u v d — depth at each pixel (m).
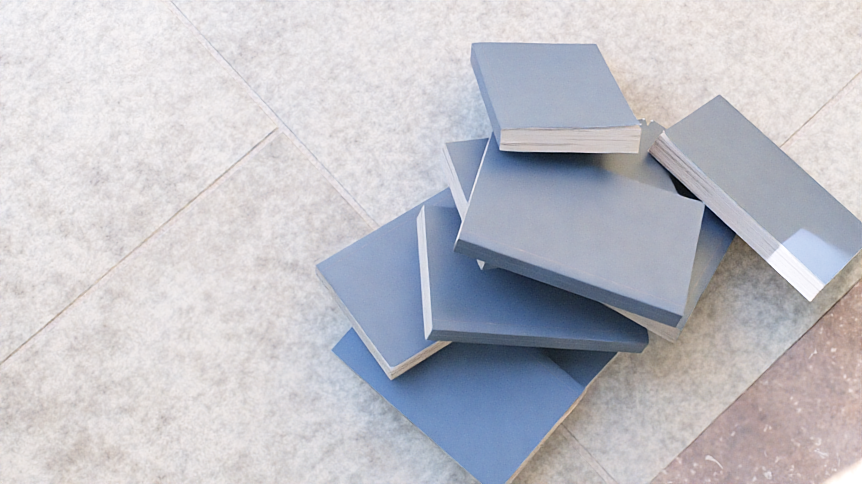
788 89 1.414
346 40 1.428
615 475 1.316
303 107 1.409
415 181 1.389
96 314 1.355
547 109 1.271
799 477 1.315
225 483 1.314
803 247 1.296
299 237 1.375
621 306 1.218
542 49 1.389
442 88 1.414
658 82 1.416
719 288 1.361
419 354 1.270
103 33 1.430
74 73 1.419
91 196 1.386
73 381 1.339
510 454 1.275
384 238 1.316
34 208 1.383
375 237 1.316
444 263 1.255
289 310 1.356
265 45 1.426
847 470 1.317
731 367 1.342
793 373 1.340
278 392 1.336
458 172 1.264
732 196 1.299
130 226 1.378
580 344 1.266
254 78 1.417
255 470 1.317
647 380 1.338
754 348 1.346
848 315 1.354
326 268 1.297
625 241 1.238
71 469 1.317
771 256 1.293
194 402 1.333
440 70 1.419
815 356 1.344
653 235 1.249
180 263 1.368
